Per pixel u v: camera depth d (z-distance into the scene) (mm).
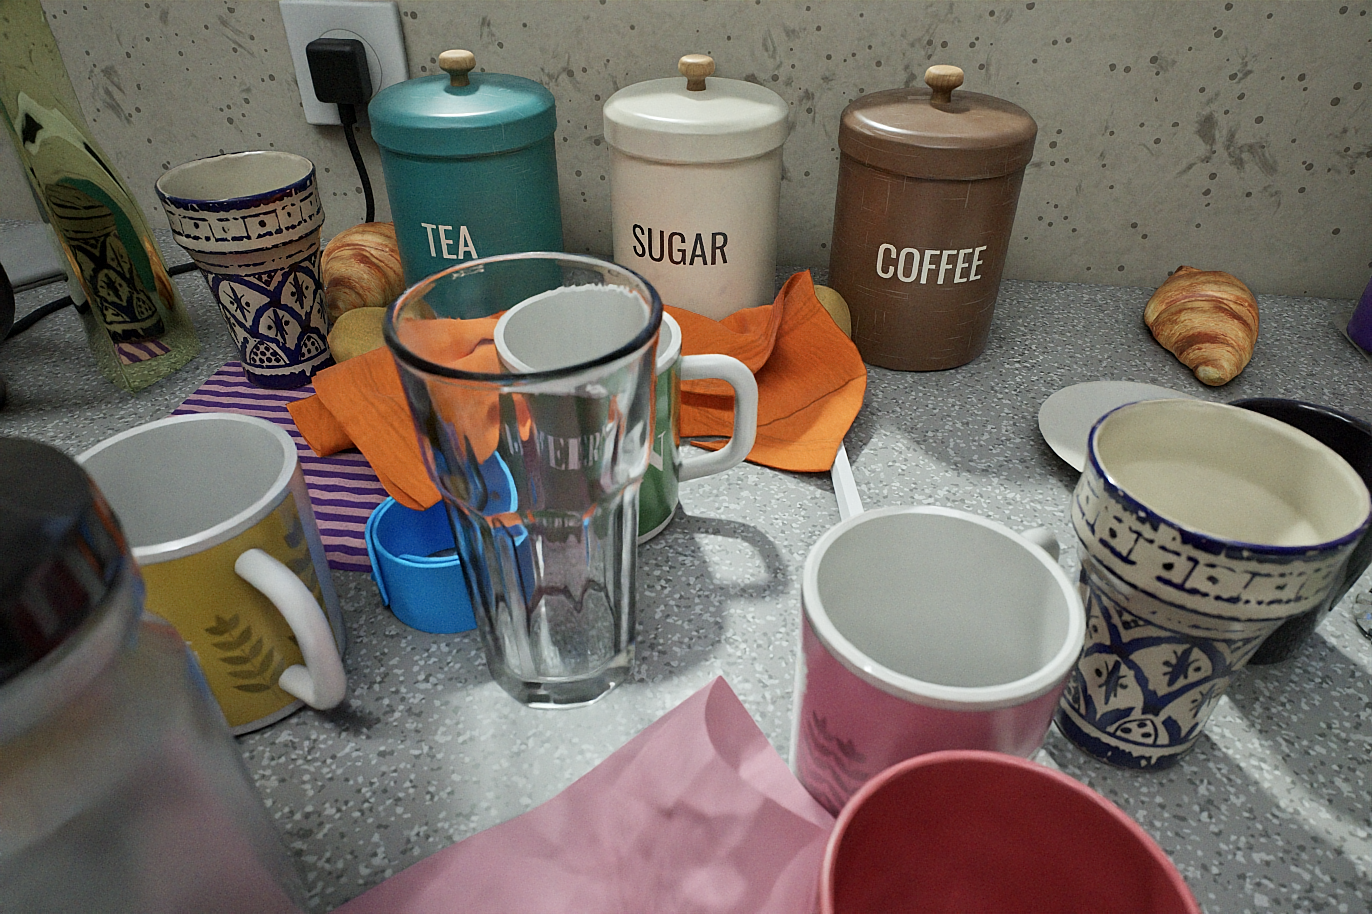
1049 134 619
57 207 470
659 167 514
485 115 510
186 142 707
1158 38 577
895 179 499
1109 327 611
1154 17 570
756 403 422
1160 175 625
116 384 544
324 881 299
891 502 460
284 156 519
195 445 353
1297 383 554
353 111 649
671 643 383
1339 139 597
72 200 479
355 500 458
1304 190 618
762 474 478
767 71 620
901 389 547
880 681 248
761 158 523
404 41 640
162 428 344
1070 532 441
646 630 389
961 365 570
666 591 408
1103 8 571
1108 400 521
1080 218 649
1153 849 205
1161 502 330
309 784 328
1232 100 592
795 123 637
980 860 248
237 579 306
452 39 635
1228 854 308
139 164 723
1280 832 314
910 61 604
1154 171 624
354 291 602
